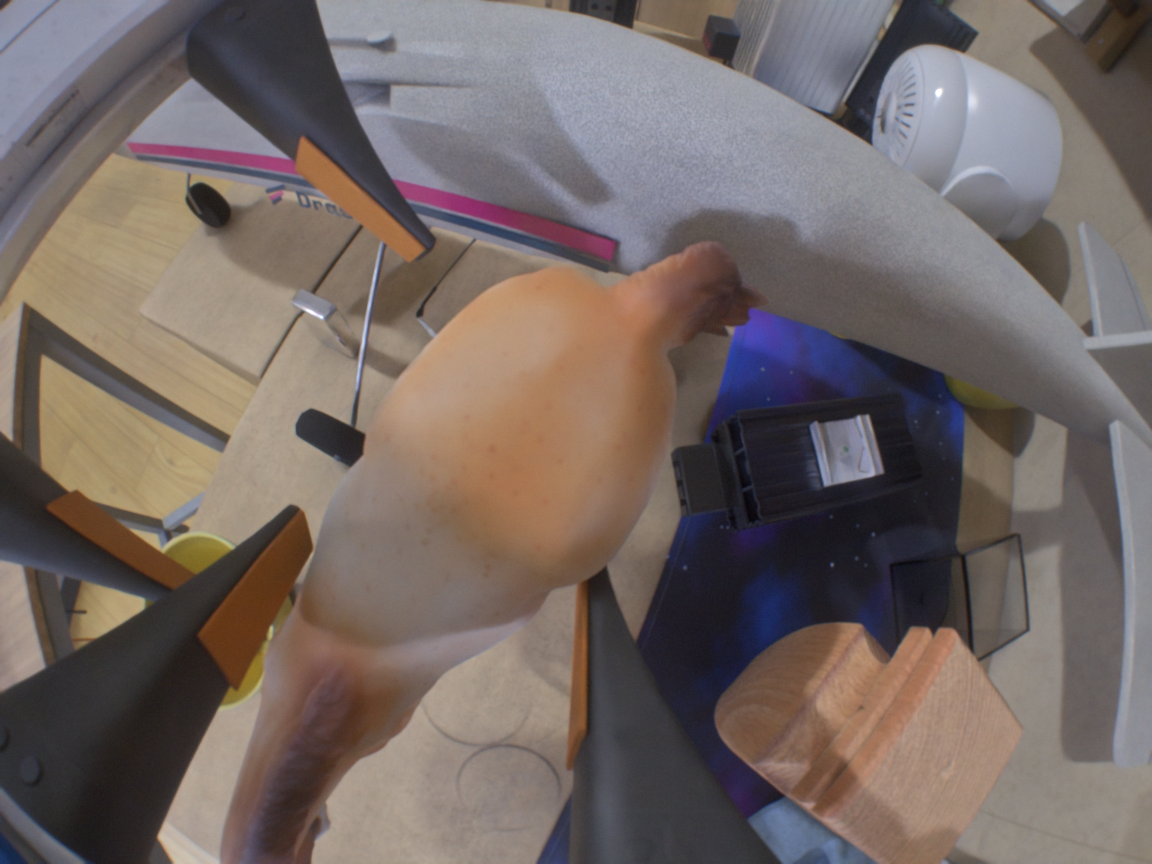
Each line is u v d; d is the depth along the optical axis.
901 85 0.262
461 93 0.130
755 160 0.126
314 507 0.281
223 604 0.062
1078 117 0.258
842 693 0.152
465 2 0.136
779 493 0.259
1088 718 0.151
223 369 1.127
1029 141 0.204
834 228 0.132
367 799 0.220
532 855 0.217
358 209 0.095
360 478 0.076
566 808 0.231
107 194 1.347
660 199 0.146
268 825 0.055
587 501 0.071
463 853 0.214
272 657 0.077
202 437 0.698
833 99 0.392
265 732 0.068
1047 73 0.298
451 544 0.069
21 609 0.190
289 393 0.304
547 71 0.123
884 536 0.304
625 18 0.422
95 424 1.025
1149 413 0.121
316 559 0.083
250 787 0.060
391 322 0.328
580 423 0.071
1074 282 0.291
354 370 0.314
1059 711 0.181
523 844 0.220
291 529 0.085
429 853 0.211
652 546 0.292
